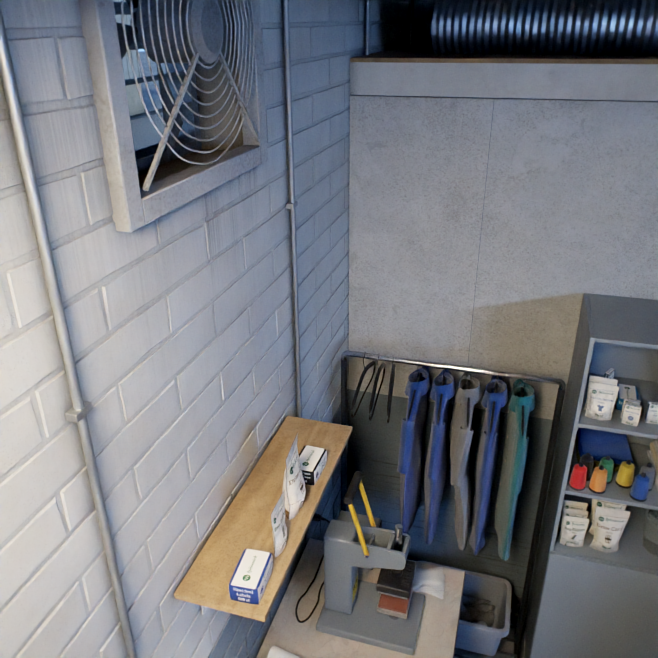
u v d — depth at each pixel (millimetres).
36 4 909
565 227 2495
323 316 2537
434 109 2452
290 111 1863
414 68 2411
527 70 2302
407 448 2505
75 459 1118
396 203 2654
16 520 994
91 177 1069
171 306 1375
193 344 1494
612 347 2630
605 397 2349
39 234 944
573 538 2643
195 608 1684
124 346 1221
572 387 2560
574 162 2386
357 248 2791
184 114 1672
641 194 2364
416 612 2328
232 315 1690
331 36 2214
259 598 1502
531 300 2659
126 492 1290
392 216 2683
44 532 1060
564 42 2393
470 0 2490
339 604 2309
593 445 2679
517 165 2450
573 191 2430
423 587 2470
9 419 954
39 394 1009
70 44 983
